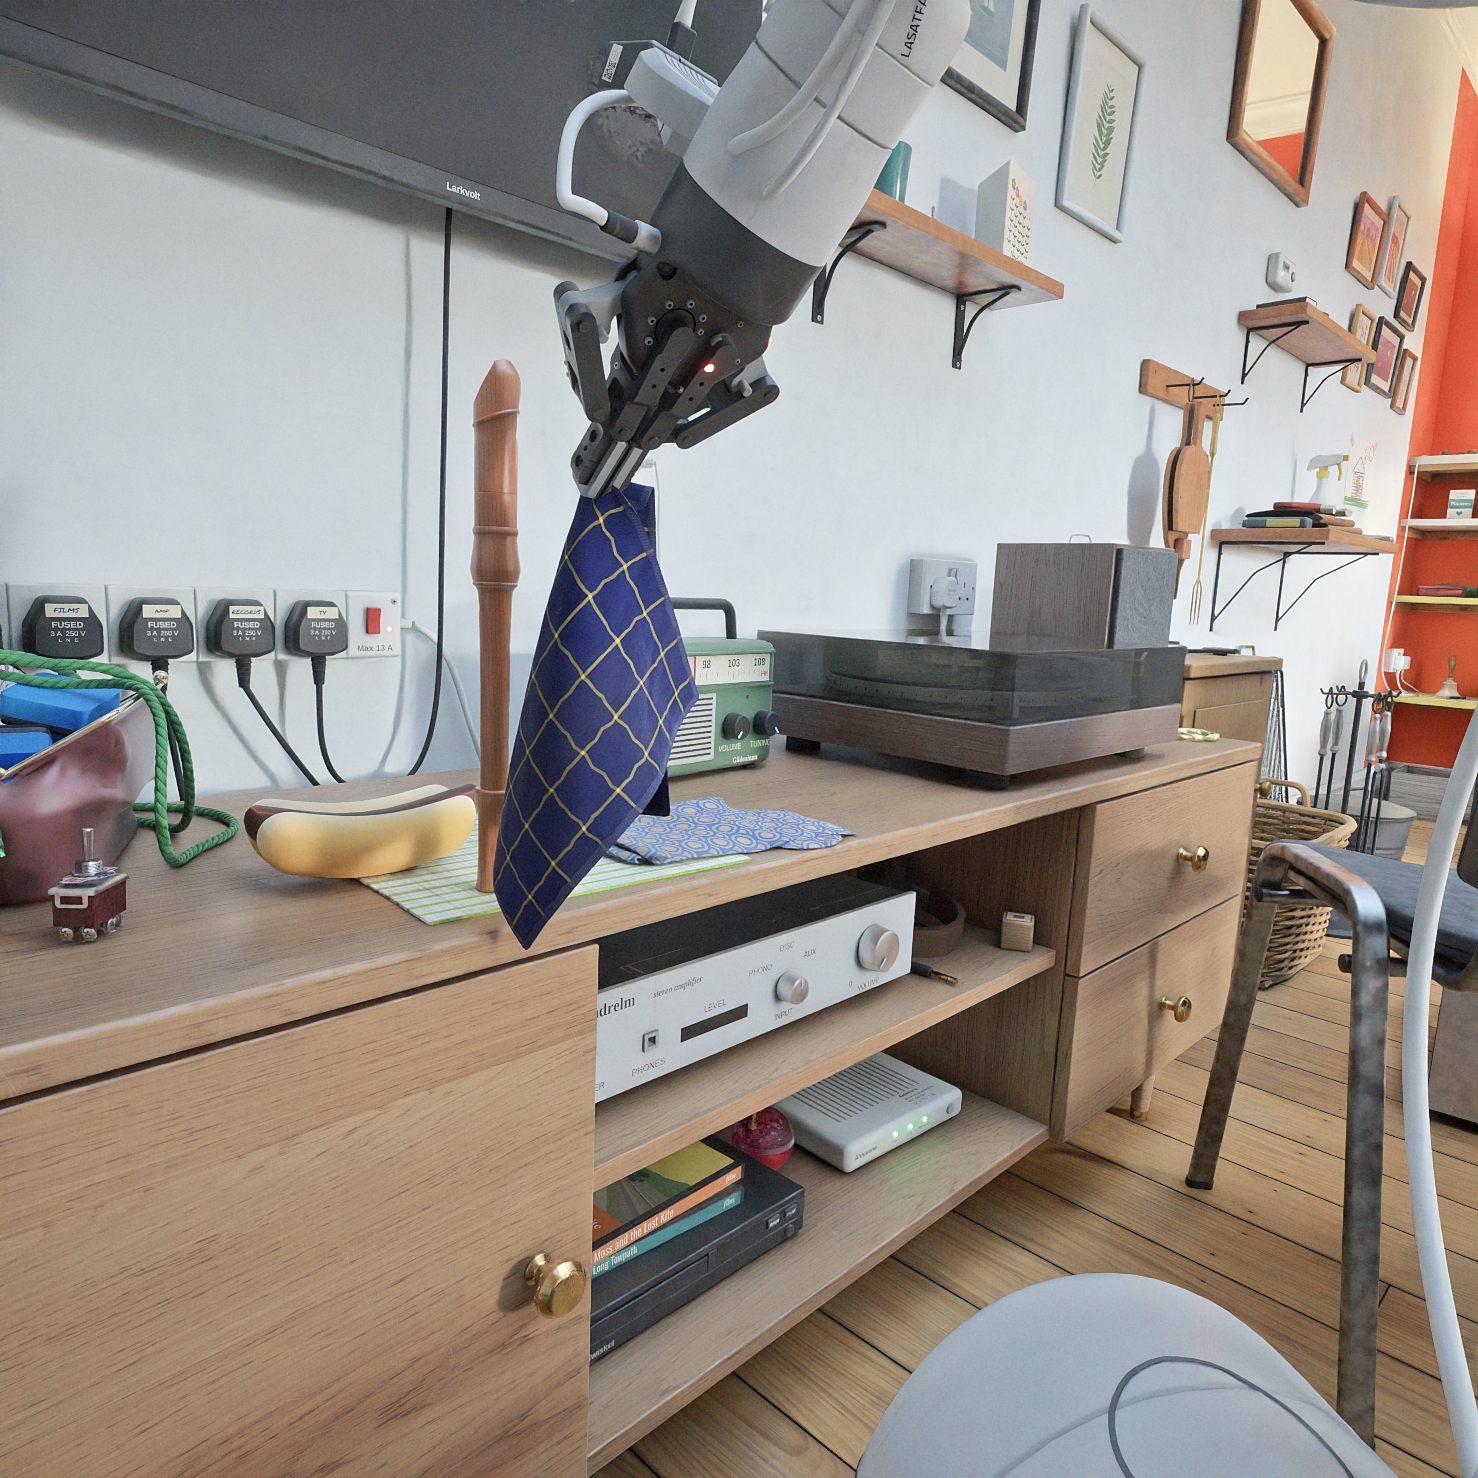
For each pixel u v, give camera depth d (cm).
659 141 102.8
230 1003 46.1
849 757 117.2
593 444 50.6
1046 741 103.2
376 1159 52.6
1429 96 322.5
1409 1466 90.8
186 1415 47.4
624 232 42.3
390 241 94.2
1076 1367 15.6
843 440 143.8
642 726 53.9
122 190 78.9
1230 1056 125.0
